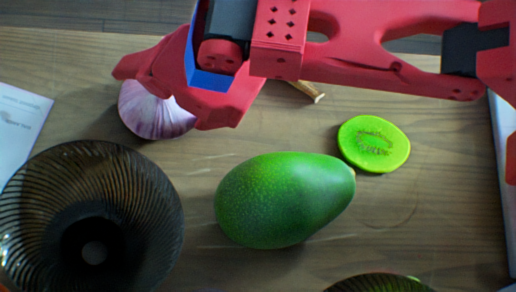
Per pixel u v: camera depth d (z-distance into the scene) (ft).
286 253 2.119
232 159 2.187
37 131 2.149
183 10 5.114
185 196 2.140
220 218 1.995
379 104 2.285
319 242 2.137
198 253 2.094
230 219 1.968
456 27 1.644
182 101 1.854
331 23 1.632
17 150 2.125
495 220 2.209
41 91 2.193
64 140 2.155
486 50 1.552
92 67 2.231
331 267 2.119
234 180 1.973
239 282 2.081
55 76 2.211
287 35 1.584
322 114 2.257
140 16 5.069
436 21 1.642
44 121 2.166
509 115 2.269
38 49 2.232
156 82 1.852
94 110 2.191
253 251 2.111
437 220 2.191
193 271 2.078
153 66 1.824
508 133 2.250
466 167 2.251
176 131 2.109
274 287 2.086
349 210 2.175
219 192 1.998
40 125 2.155
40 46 2.235
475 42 1.594
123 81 2.227
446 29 1.664
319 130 2.241
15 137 2.136
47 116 2.172
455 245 2.173
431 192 2.216
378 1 1.641
